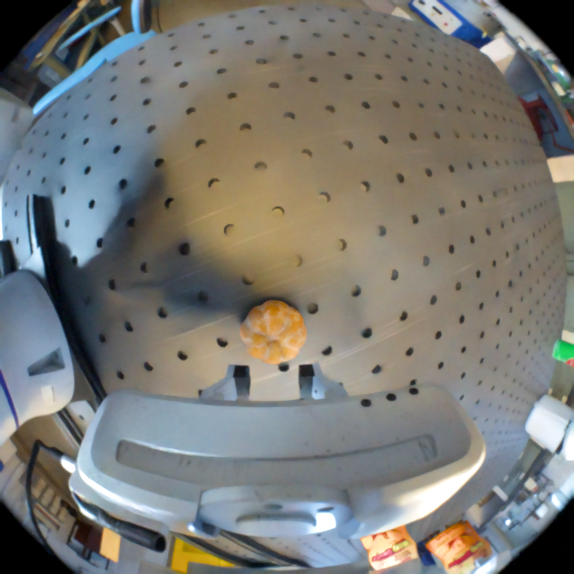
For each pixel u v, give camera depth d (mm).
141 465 67
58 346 173
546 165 271
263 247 236
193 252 229
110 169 204
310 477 72
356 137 228
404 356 271
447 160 242
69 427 218
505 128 244
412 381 288
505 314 289
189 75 195
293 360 255
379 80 218
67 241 208
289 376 258
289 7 179
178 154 212
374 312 257
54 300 185
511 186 260
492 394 317
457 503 428
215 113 209
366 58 210
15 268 194
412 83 221
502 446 388
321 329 254
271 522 54
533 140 256
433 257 257
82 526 921
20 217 184
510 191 261
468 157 244
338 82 215
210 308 239
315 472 74
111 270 221
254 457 80
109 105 185
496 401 325
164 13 590
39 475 870
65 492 1032
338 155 230
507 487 640
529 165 261
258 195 228
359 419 99
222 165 220
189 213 223
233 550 330
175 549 803
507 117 241
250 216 230
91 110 181
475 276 269
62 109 166
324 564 408
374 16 190
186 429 91
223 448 83
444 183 246
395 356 269
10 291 126
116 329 230
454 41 202
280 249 238
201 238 228
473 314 277
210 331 242
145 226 220
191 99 202
